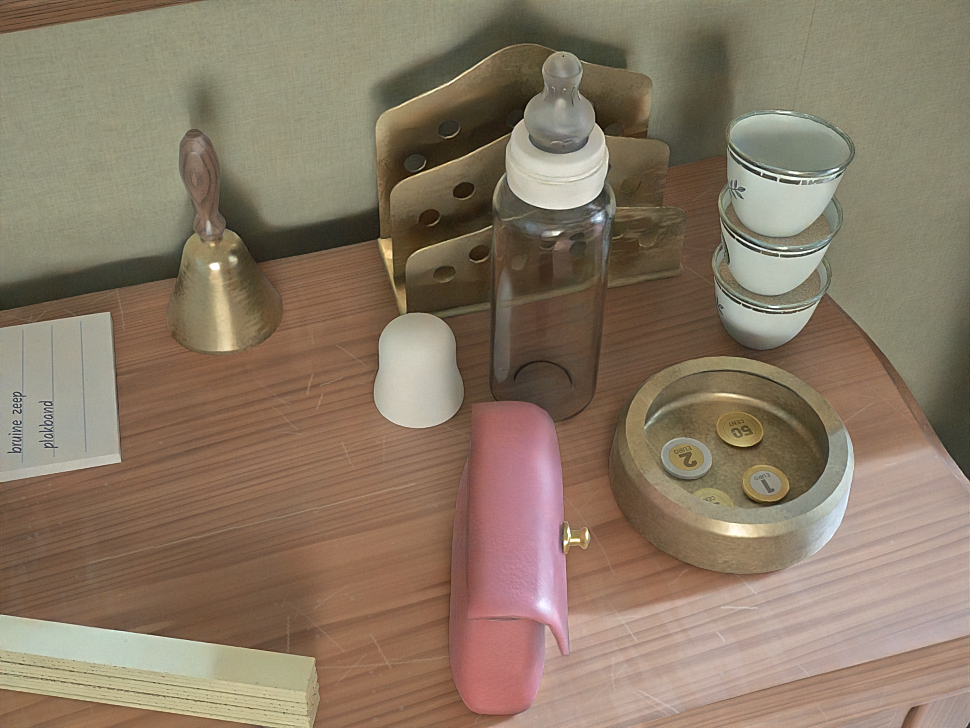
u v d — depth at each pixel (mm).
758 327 709
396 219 737
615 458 651
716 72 859
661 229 750
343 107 779
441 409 688
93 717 573
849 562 637
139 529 643
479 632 535
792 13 846
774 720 592
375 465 674
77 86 711
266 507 654
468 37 774
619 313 755
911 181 1001
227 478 666
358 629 606
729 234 679
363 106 783
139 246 798
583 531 572
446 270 772
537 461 575
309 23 732
